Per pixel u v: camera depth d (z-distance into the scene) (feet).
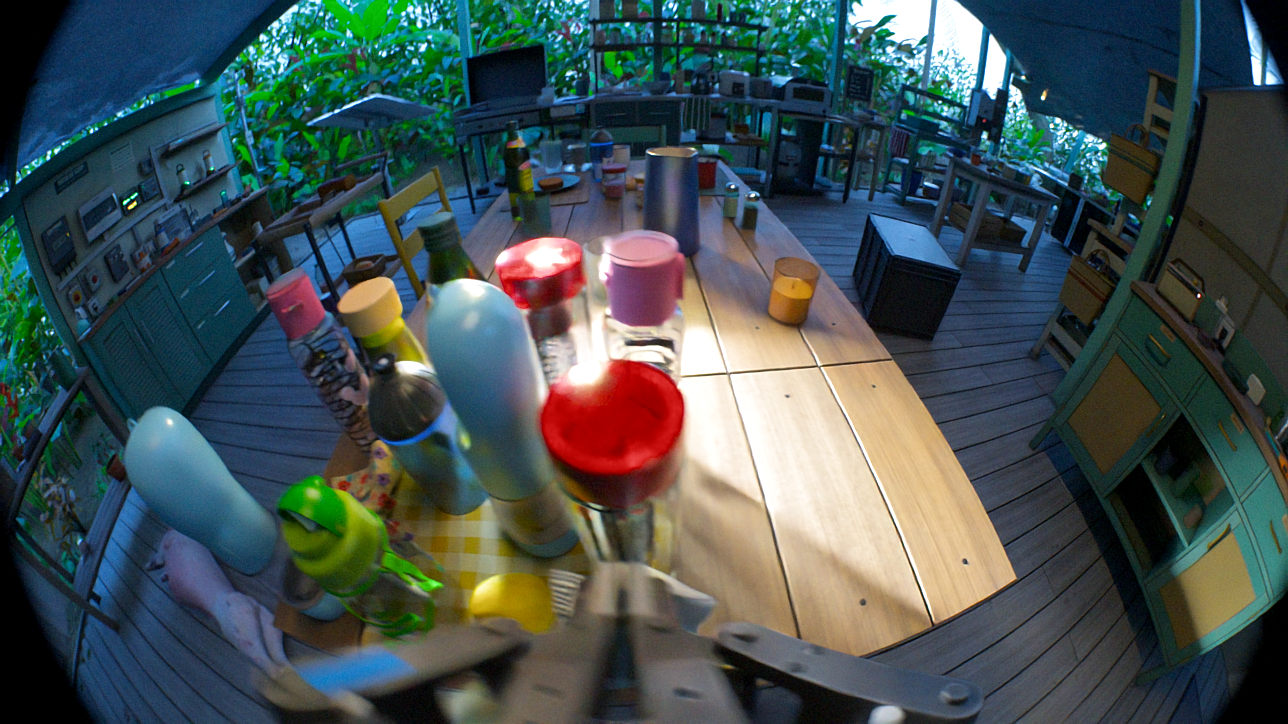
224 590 1.655
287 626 0.644
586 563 1.003
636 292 0.807
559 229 2.856
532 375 0.653
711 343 1.778
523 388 0.628
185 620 1.328
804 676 0.166
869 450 1.283
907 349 5.430
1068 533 2.576
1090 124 7.820
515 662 0.194
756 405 1.481
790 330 1.852
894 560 0.943
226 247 4.909
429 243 0.844
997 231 7.551
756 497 1.171
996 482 3.411
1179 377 1.343
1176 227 1.714
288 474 3.466
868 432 1.349
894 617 0.801
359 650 0.678
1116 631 1.290
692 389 1.554
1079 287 3.694
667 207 2.228
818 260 7.711
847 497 1.142
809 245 8.290
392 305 0.981
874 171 10.878
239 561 0.457
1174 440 1.662
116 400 2.100
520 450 0.701
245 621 1.519
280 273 7.106
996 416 4.216
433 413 0.857
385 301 0.948
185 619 1.337
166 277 3.196
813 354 1.721
